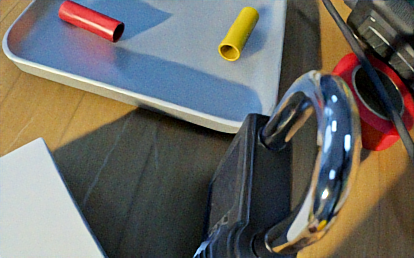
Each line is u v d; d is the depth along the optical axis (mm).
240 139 98
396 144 182
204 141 156
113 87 140
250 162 87
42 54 158
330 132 50
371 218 151
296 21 221
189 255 127
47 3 172
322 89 56
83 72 157
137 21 183
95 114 151
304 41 211
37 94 150
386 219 153
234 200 89
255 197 81
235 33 175
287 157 89
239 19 184
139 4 192
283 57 198
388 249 143
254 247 73
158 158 146
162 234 129
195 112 142
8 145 133
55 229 94
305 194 53
